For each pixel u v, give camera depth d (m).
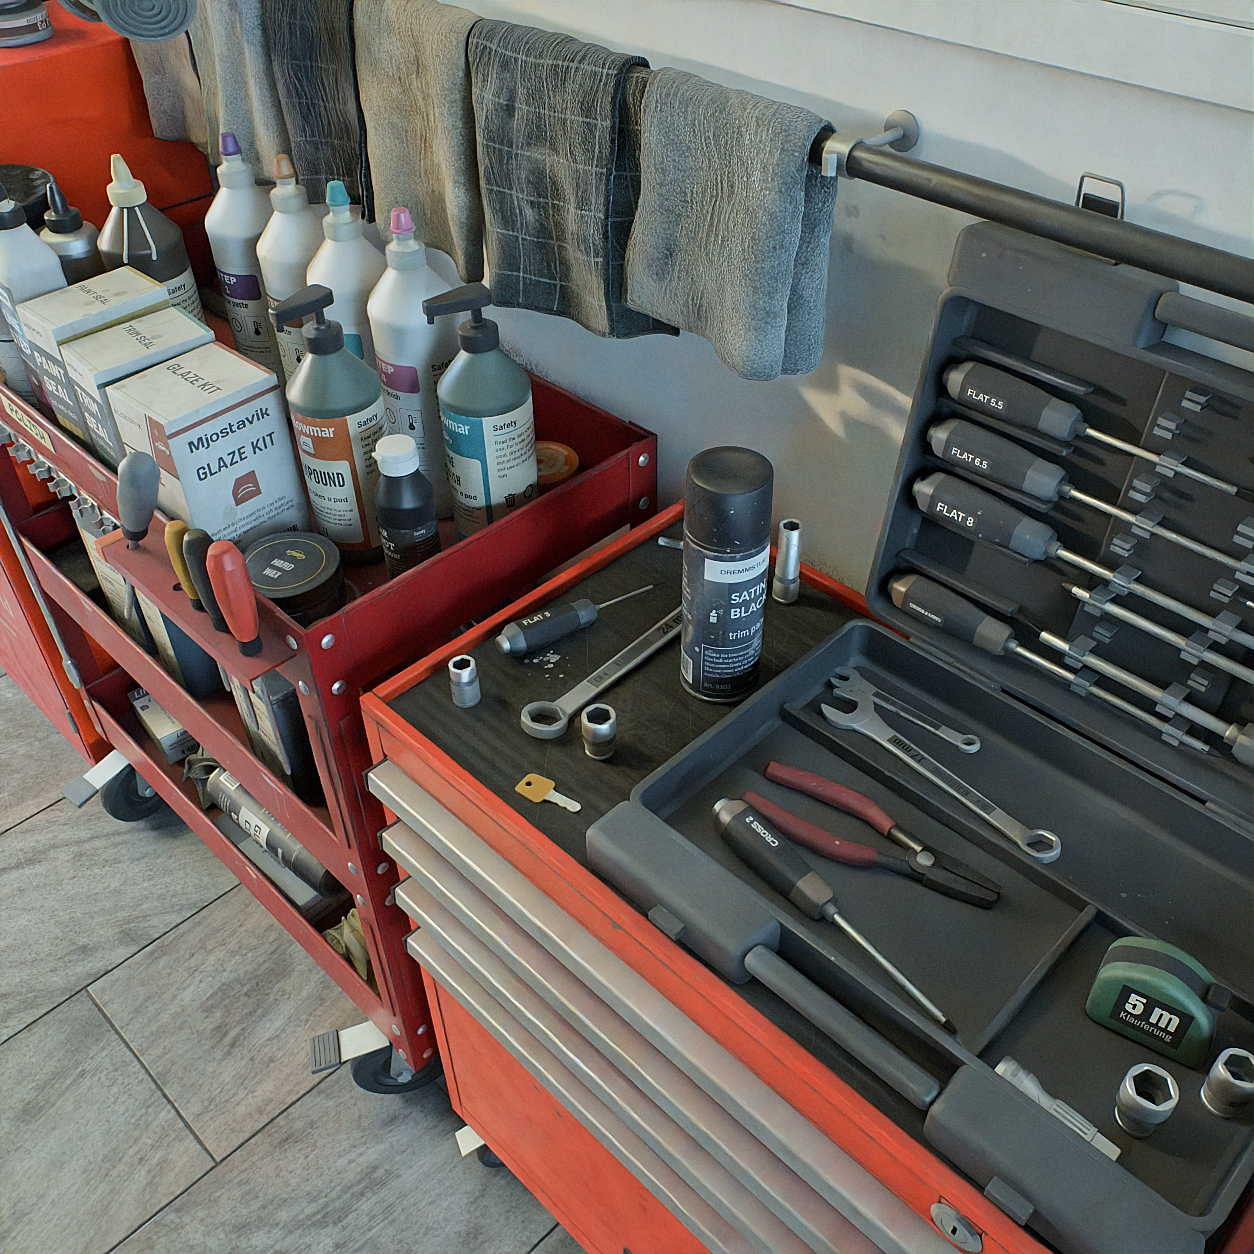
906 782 0.858
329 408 1.014
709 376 1.090
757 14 0.868
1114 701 0.851
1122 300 0.733
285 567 1.050
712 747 0.876
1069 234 0.699
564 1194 1.223
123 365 1.054
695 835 0.845
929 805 0.849
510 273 1.054
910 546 0.952
